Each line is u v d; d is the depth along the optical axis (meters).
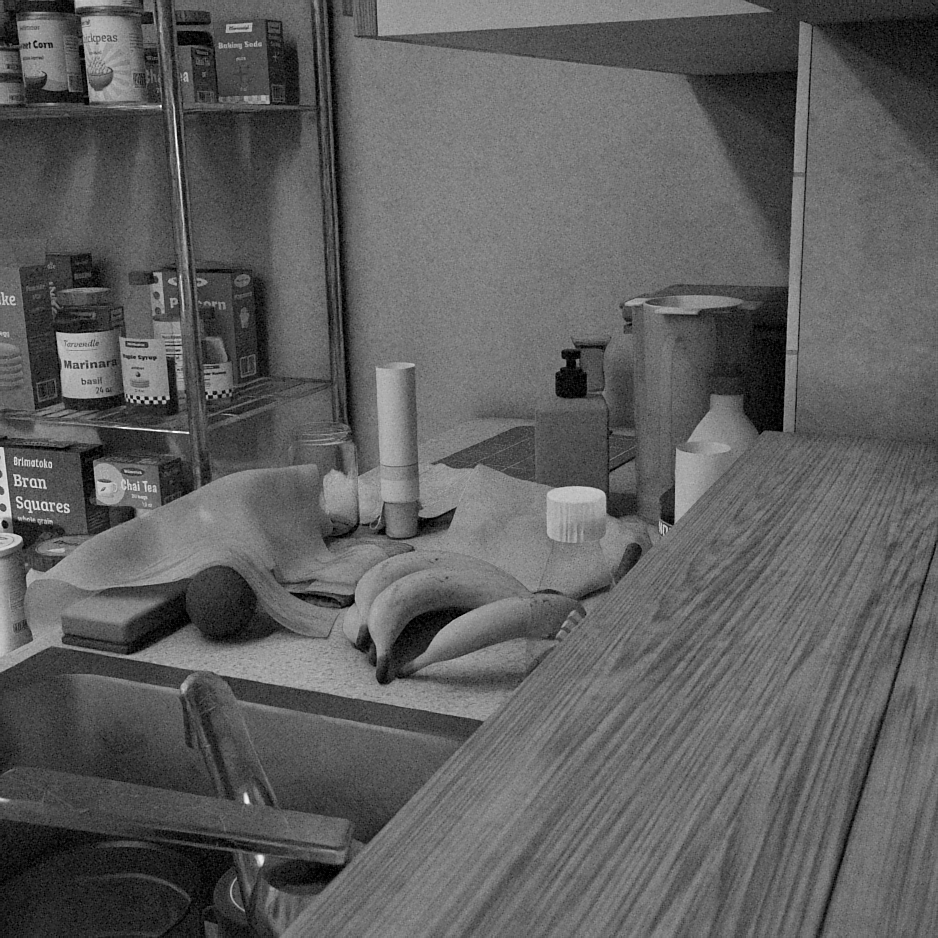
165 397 1.729
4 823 0.996
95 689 1.014
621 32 0.894
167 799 0.463
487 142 1.818
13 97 1.744
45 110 1.648
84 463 2.152
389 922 0.315
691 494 0.939
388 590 1.038
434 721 0.918
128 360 1.728
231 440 2.124
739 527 0.618
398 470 1.318
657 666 0.460
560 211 1.798
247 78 1.854
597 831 0.353
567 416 1.357
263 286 2.028
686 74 1.622
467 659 1.032
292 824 0.458
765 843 0.346
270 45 1.838
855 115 0.750
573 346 1.838
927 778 0.378
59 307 2.090
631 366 1.809
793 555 0.576
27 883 0.950
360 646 1.021
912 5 0.639
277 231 1.993
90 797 0.458
